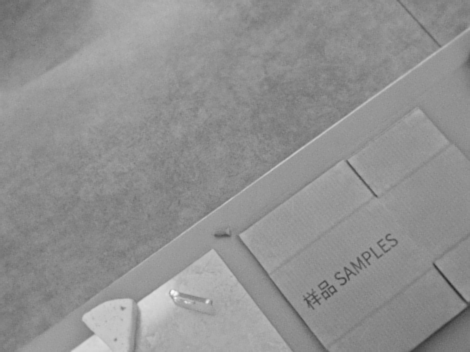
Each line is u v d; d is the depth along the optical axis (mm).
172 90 2438
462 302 1447
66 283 2282
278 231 1485
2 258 2305
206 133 2399
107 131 2405
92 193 2354
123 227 2324
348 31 2484
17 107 2430
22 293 2276
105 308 1393
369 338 1430
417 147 1528
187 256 1487
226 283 1470
